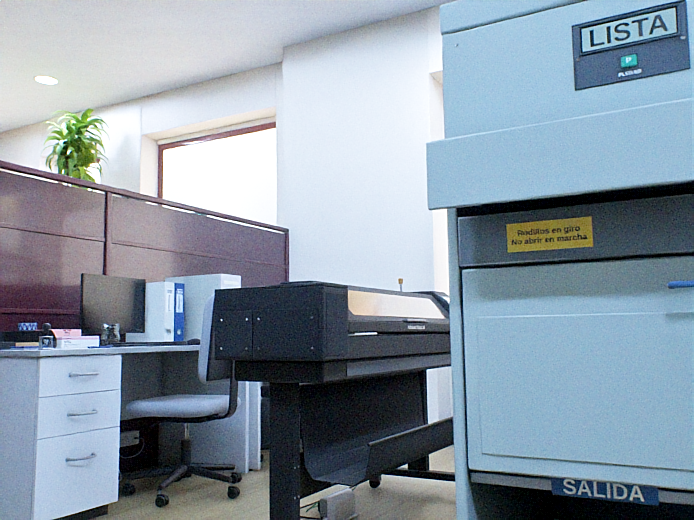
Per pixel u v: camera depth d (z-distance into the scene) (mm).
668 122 974
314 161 5611
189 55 6036
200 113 6623
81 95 6998
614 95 1105
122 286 3589
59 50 5909
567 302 1112
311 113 5670
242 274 5095
